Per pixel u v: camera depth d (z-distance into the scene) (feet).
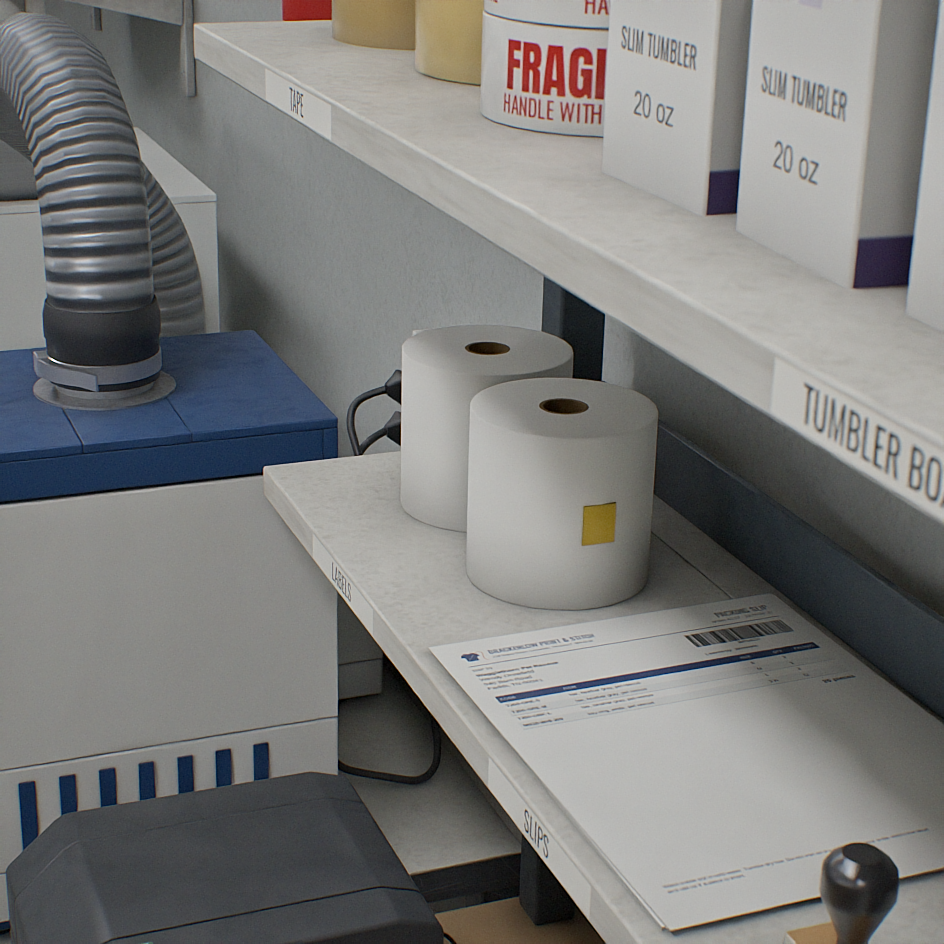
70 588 4.418
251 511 4.522
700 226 2.220
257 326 7.793
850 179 1.942
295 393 4.685
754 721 3.101
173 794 4.711
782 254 2.099
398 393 5.365
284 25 3.809
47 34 4.627
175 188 6.907
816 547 3.469
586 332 4.260
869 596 3.317
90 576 4.426
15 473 4.271
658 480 4.061
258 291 7.714
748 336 1.808
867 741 3.046
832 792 2.891
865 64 1.893
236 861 4.051
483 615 3.489
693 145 2.273
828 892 2.335
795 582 3.556
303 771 4.829
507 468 3.454
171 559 4.488
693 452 3.892
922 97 1.912
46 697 4.491
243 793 4.318
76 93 4.485
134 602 4.491
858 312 1.882
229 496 4.487
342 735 5.723
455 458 3.811
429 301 5.766
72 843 4.111
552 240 2.222
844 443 1.663
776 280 1.993
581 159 2.582
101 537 4.402
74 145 4.446
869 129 1.906
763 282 1.983
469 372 3.745
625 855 2.709
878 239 1.954
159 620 4.531
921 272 1.848
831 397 1.675
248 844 4.115
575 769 2.938
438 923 3.906
